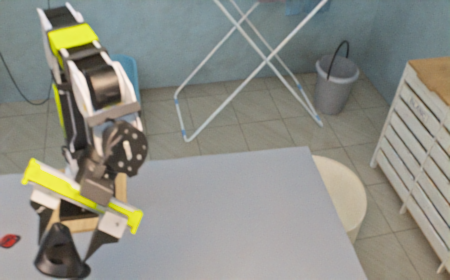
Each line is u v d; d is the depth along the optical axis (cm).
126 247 103.1
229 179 120.9
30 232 104.2
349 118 286.0
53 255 63.1
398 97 223.9
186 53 284.7
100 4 250.7
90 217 106.5
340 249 107.0
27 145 247.7
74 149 95.8
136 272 98.7
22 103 273.4
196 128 268.3
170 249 103.6
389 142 246.5
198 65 292.6
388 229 223.6
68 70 66.5
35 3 241.1
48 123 262.0
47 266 62.5
